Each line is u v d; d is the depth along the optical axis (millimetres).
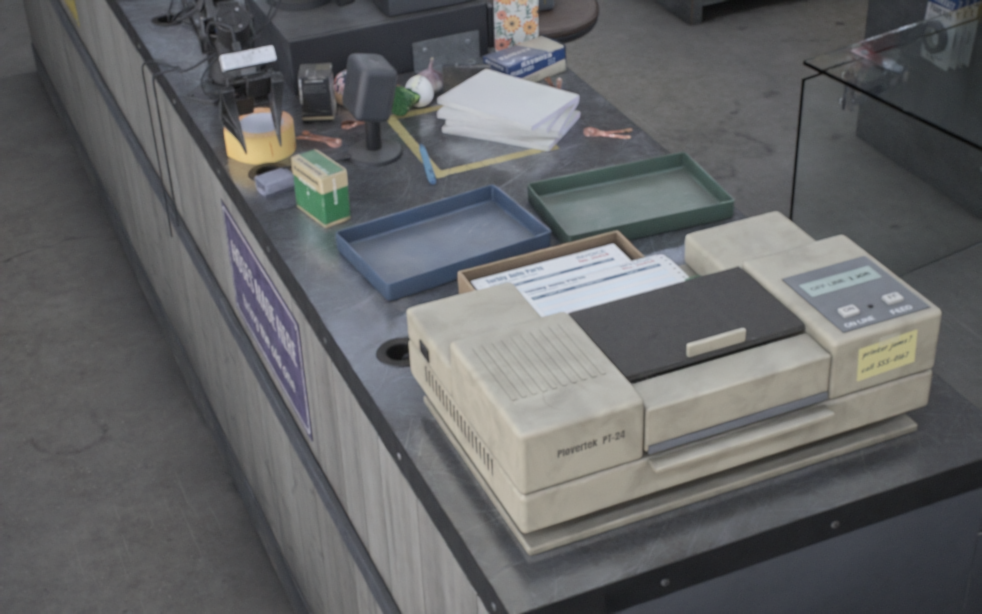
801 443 1929
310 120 2833
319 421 2483
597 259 2333
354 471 2333
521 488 1774
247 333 2901
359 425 2223
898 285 1957
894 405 1964
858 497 1910
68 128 4989
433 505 1951
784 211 4486
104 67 3828
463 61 3040
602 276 2170
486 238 2461
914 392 1967
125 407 3794
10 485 3558
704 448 1842
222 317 3126
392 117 2847
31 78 5441
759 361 1861
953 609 2117
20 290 4266
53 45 4809
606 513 1883
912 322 1899
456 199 2526
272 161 2713
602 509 1889
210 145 2777
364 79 2597
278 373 2700
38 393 3856
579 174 2573
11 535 3412
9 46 5686
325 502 2522
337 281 2375
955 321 3982
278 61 2988
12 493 3533
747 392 1841
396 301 2322
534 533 1857
